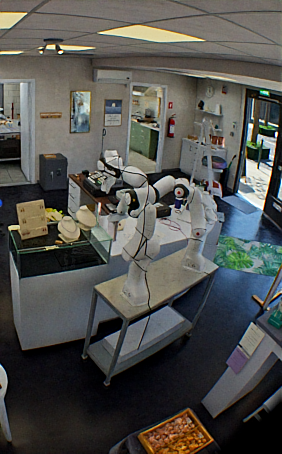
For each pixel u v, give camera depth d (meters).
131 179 1.745
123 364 1.936
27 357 2.283
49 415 1.693
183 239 2.437
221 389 1.409
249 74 2.229
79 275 2.152
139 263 1.761
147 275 2.016
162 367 2.046
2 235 4.266
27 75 5.545
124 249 1.714
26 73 5.528
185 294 2.948
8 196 5.648
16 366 2.181
